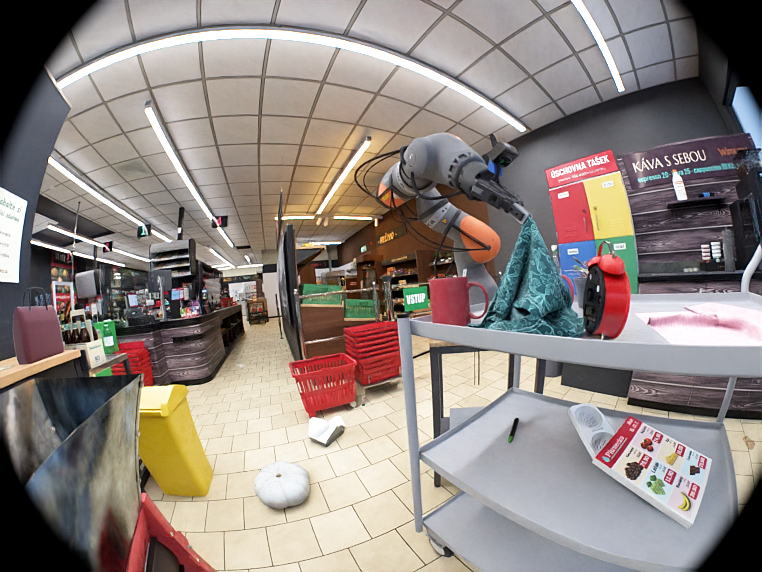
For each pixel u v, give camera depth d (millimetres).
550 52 1005
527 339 251
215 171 2658
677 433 188
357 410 1698
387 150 3147
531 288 283
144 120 1049
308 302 2214
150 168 1829
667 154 670
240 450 1091
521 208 325
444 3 756
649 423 286
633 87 878
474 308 588
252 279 12186
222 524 502
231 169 2767
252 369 2742
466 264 971
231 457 1002
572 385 1426
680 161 582
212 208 3915
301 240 8633
